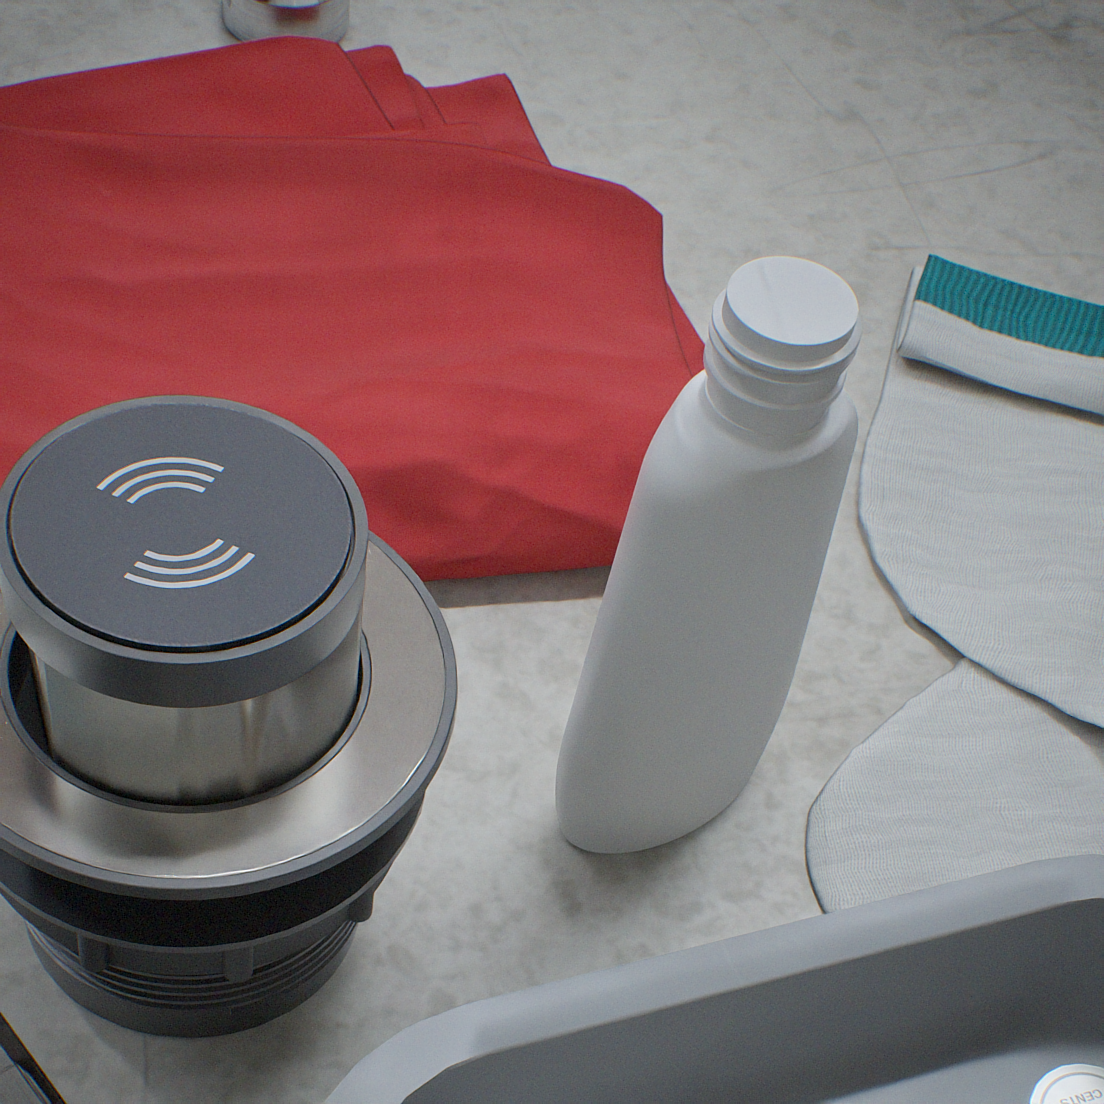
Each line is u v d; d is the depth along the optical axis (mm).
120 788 344
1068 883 398
